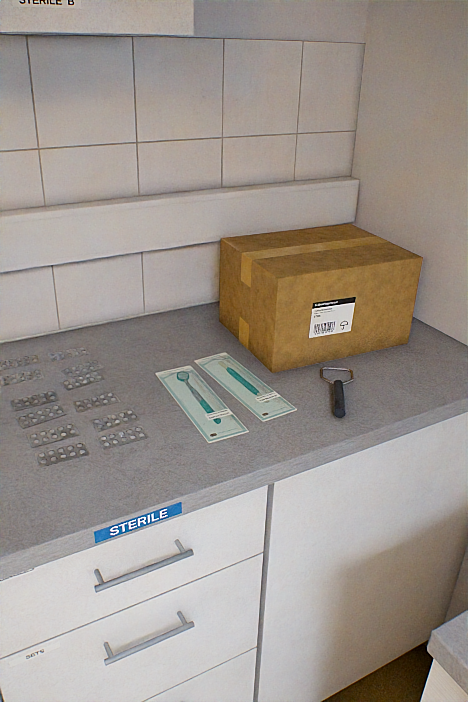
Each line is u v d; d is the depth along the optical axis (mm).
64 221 1174
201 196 1299
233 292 1280
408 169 1361
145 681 1036
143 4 824
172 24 854
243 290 1232
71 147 1168
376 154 1441
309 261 1172
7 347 1245
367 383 1156
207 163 1324
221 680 1154
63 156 1167
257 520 997
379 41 1353
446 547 1385
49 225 1163
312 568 1141
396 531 1239
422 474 1194
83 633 907
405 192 1385
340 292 1164
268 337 1165
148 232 1273
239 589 1055
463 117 1200
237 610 1079
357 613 1308
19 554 759
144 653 1001
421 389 1141
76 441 967
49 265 1246
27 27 766
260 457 944
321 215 1481
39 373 1154
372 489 1127
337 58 1371
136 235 1262
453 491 1287
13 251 1150
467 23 1143
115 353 1235
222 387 1128
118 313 1374
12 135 1105
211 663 1112
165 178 1291
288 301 1119
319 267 1143
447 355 1268
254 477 918
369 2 1353
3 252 1141
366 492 1122
